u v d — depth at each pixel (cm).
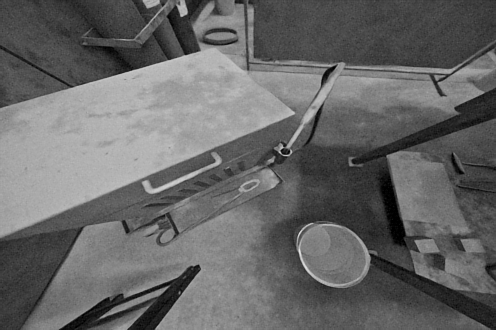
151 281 80.6
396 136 119.6
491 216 72.5
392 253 85.6
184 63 40.4
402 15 98.2
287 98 138.2
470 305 43.4
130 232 83.0
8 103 57.4
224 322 73.6
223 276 81.4
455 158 84.3
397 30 106.4
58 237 79.0
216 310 75.5
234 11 210.7
